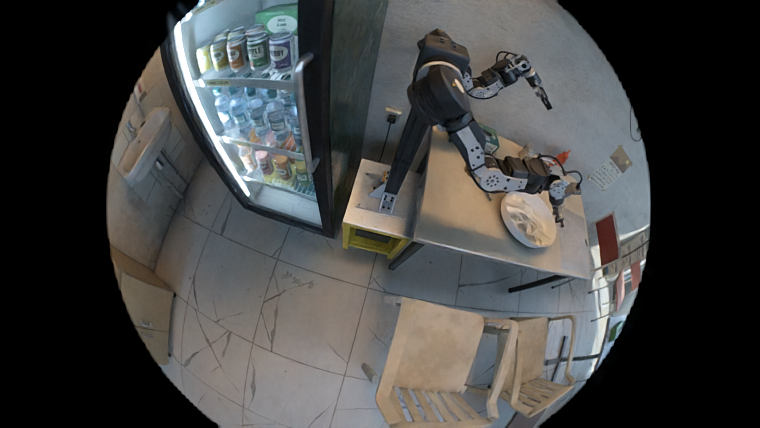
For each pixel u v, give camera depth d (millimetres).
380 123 1234
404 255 1064
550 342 1250
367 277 1358
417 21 657
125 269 475
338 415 903
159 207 1068
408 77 926
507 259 726
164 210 1136
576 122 760
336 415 901
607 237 947
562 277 933
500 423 869
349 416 910
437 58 392
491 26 570
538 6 360
